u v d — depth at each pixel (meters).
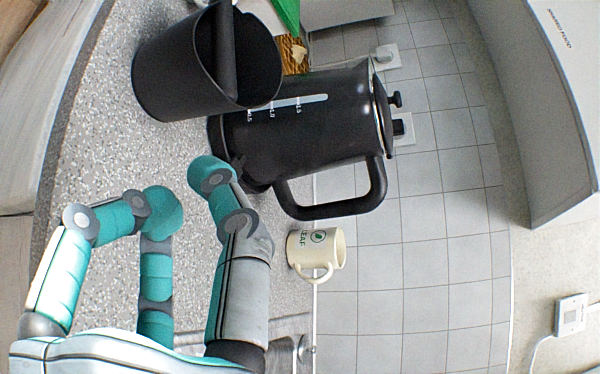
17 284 0.286
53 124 0.242
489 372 0.505
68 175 0.225
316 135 0.398
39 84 0.312
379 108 0.371
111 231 0.121
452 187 0.664
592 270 0.464
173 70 0.272
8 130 0.340
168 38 0.273
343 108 0.382
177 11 0.372
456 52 0.740
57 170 0.214
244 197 0.135
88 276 0.230
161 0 0.341
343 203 0.445
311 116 0.393
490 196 0.621
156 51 0.279
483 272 0.584
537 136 0.487
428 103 0.738
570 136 0.340
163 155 0.341
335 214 0.449
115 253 0.263
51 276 0.083
